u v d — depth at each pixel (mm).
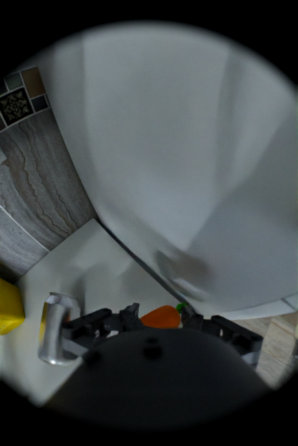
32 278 249
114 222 238
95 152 120
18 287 234
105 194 179
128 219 170
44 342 121
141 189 103
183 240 103
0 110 85
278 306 57
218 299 117
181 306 164
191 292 164
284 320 645
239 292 83
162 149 62
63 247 298
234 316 114
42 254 278
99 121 81
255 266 59
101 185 168
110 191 157
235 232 59
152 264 221
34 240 245
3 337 154
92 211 334
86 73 52
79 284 240
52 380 121
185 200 75
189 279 142
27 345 155
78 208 298
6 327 151
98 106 70
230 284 87
